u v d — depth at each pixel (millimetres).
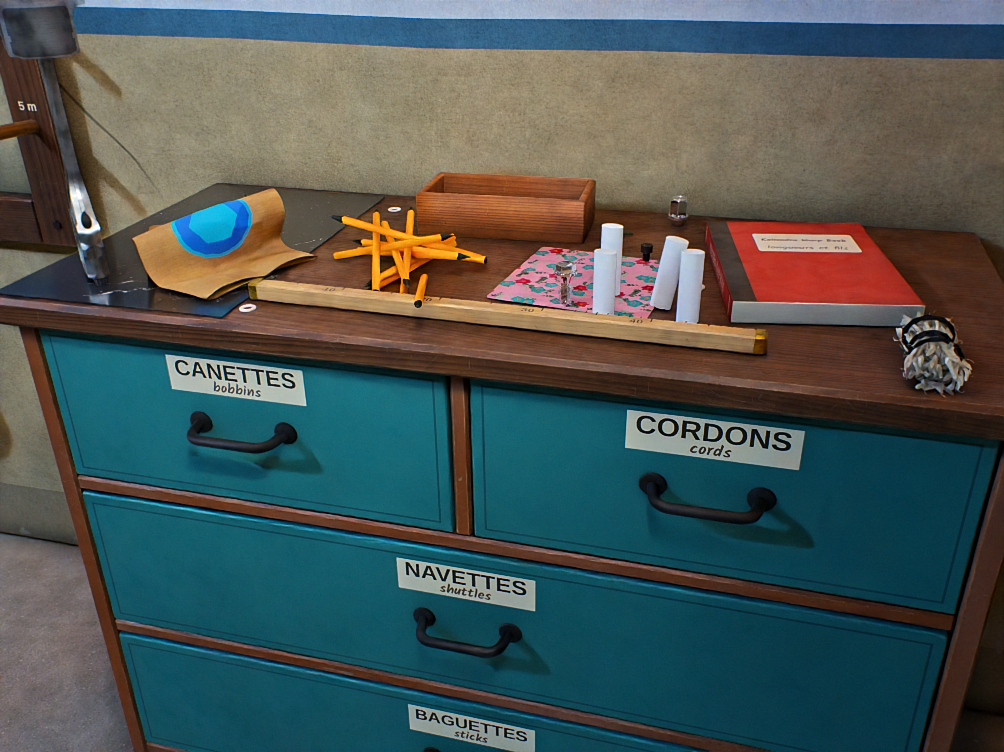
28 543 1769
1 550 1751
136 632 1138
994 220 1077
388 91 1201
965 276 955
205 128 1297
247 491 983
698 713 951
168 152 1330
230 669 1121
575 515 883
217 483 990
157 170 1348
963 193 1073
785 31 1048
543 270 981
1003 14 987
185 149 1320
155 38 1258
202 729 1187
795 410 753
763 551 844
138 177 1362
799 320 850
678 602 896
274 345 864
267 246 1038
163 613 1108
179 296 928
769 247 977
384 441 905
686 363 785
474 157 1210
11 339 1573
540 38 1122
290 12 1190
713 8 1057
